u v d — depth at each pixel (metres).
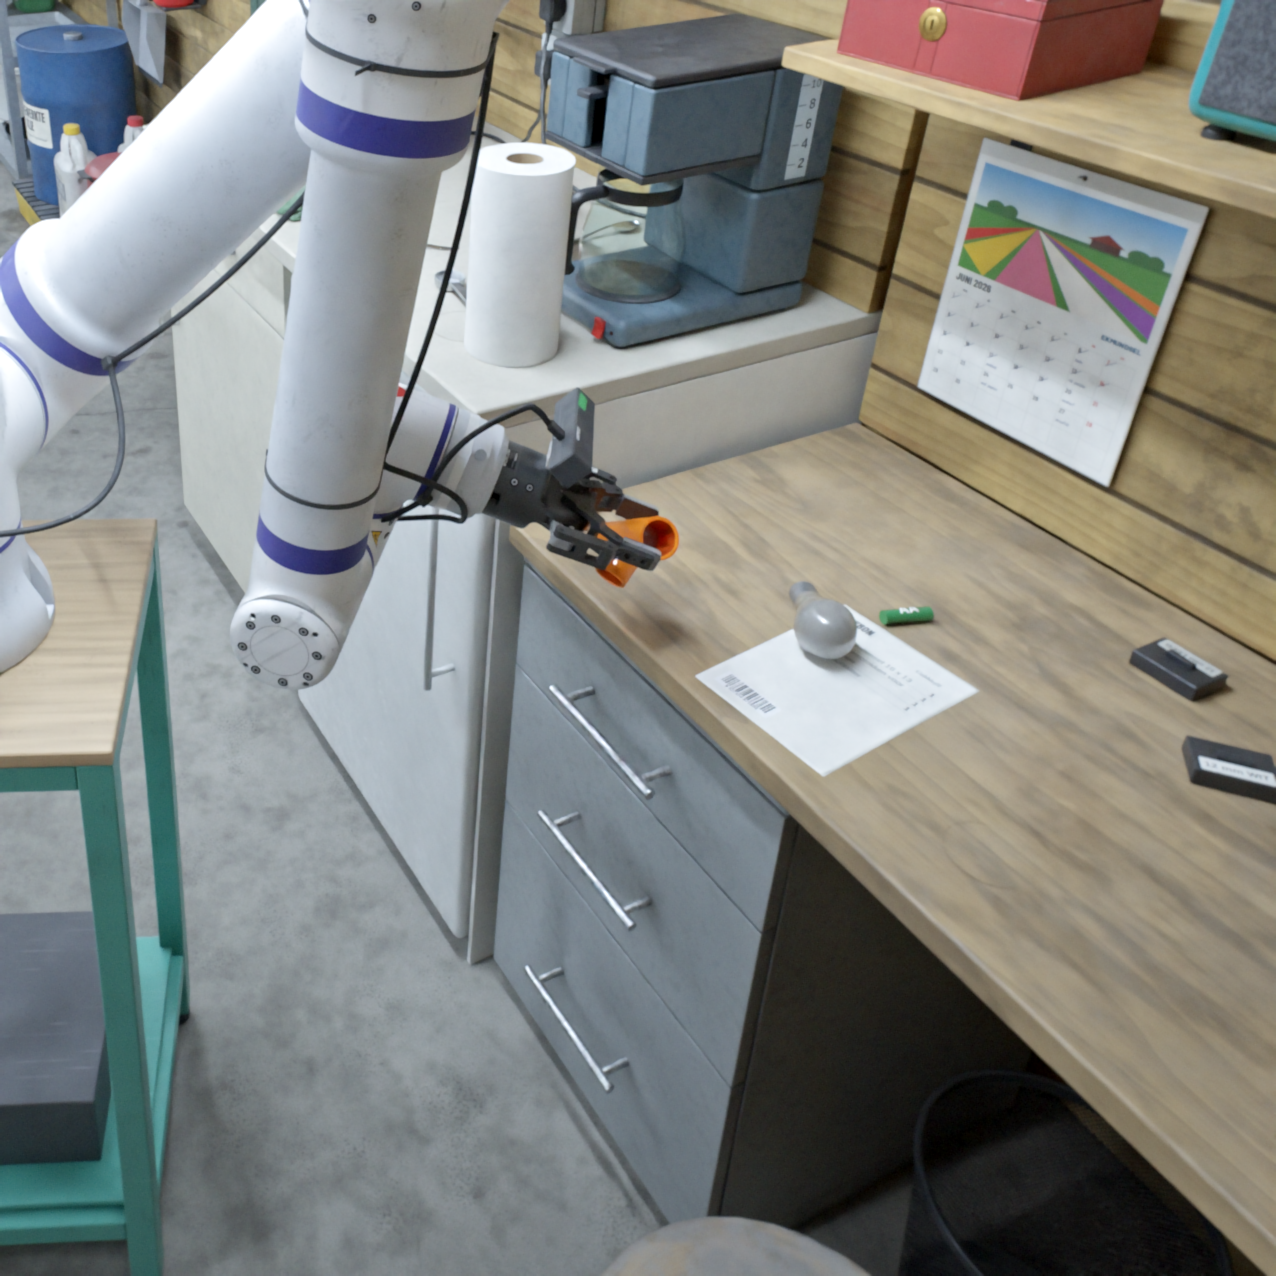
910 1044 1.491
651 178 1.433
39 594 1.237
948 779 1.139
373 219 0.931
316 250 0.961
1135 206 1.292
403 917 1.925
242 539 2.369
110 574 1.334
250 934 1.899
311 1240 1.547
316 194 0.946
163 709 1.515
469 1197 1.588
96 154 4.100
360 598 1.197
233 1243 1.545
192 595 2.586
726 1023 1.328
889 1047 1.470
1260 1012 0.957
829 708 1.212
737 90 1.432
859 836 1.082
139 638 1.298
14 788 1.135
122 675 1.200
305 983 1.831
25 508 2.857
